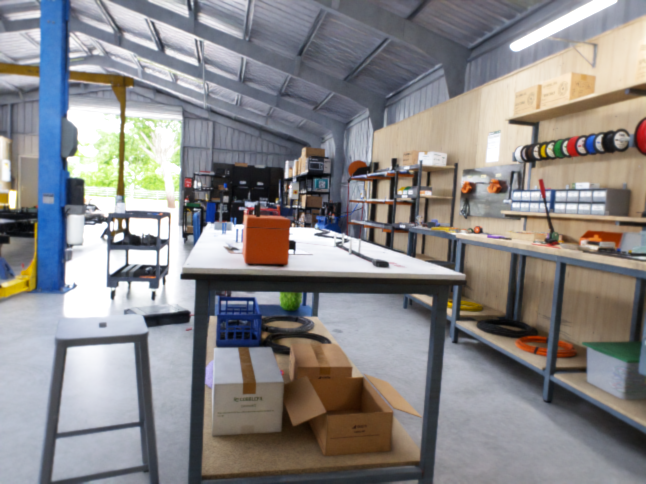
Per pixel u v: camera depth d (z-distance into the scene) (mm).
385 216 7607
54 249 4906
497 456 2134
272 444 1694
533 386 3035
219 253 1702
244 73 10167
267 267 1425
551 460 2126
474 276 4858
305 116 11108
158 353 3232
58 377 1411
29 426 2148
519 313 4025
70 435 1713
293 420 1628
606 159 3232
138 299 4812
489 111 4707
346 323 4353
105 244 9451
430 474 1613
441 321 1569
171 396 2560
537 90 3522
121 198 4664
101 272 6243
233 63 9687
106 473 1479
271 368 1902
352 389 2002
